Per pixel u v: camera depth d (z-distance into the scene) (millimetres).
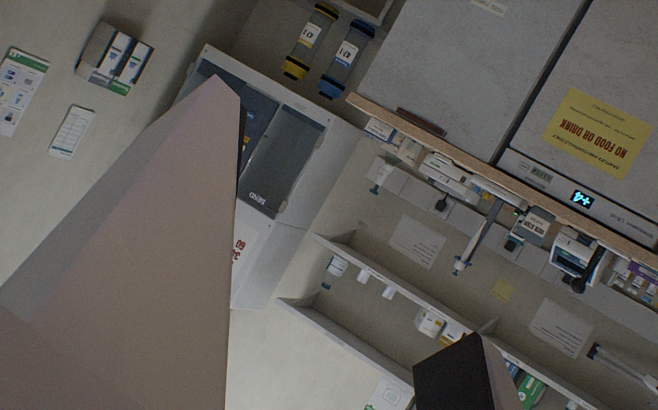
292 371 4102
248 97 3944
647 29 3182
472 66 3371
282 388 4109
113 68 3634
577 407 3681
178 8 3913
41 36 3351
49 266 82
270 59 4315
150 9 3768
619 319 3618
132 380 72
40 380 60
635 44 3189
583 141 3209
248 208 3888
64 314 70
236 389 4183
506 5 3354
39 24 3314
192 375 79
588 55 3238
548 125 3256
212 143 109
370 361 3717
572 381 3699
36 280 81
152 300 80
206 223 96
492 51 3352
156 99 4102
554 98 3260
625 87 3184
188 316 83
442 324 3745
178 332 81
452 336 3705
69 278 73
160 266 84
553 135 3246
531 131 3274
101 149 3958
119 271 79
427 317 3740
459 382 143
